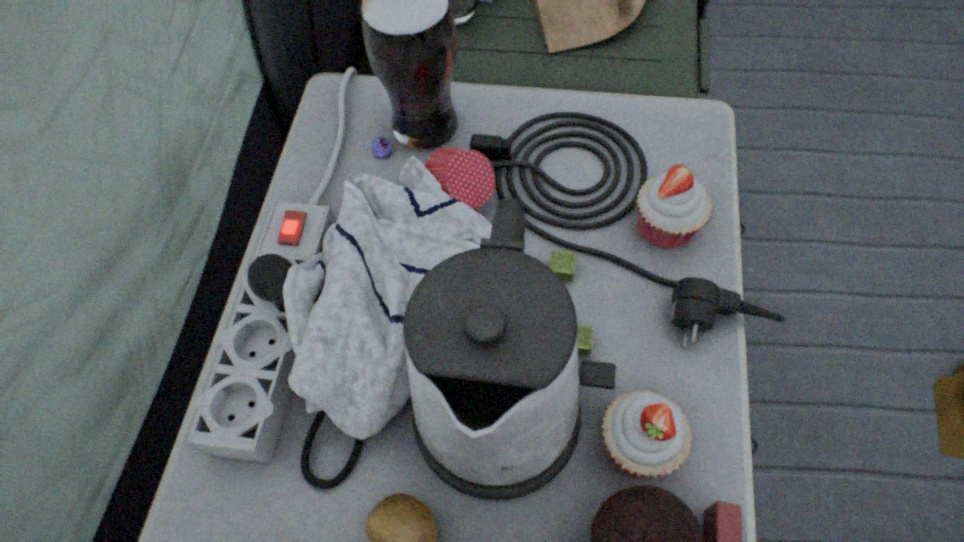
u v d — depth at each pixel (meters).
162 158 0.875
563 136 0.708
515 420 0.400
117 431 0.880
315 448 0.561
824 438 1.324
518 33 0.900
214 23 0.995
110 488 0.893
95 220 0.719
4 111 0.522
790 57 1.829
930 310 1.445
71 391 0.763
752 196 1.614
